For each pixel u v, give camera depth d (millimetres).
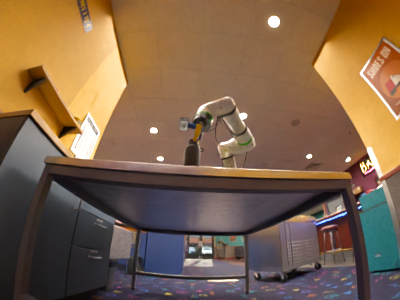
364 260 385
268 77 2437
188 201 780
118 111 3155
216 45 2054
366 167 4063
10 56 533
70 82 1207
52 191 642
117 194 754
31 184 506
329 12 1364
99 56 1583
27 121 469
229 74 2455
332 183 556
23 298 248
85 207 938
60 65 1023
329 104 2729
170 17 1712
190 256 10409
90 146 1689
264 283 1875
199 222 1260
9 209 377
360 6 928
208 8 1611
